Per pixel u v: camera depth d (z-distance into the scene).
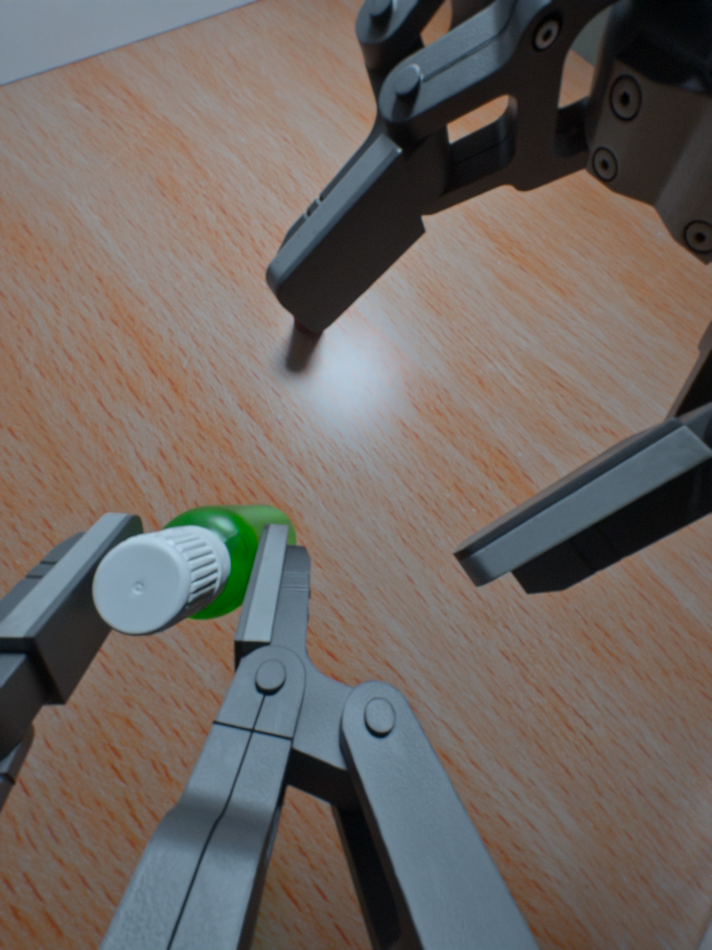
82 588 0.071
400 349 0.423
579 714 0.332
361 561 0.348
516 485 0.391
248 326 0.407
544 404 0.425
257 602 0.072
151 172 0.454
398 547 0.356
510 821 0.302
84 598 0.072
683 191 0.059
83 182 0.437
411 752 0.052
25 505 0.327
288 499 0.357
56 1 0.446
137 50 0.512
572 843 0.303
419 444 0.391
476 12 0.075
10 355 0.365
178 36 0.531
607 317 0.475
